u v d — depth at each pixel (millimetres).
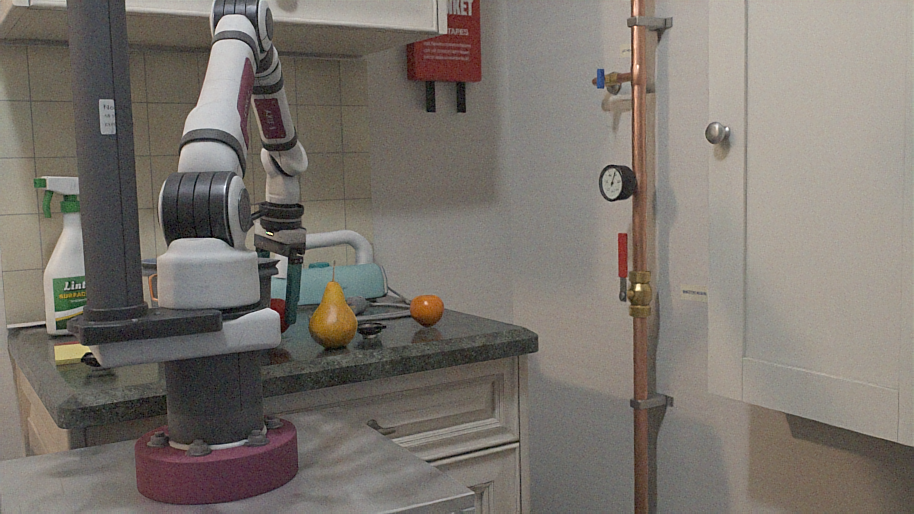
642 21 1654
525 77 2079
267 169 1346
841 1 1200
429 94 1997
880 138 1167
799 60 1262
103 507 890
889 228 1166
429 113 2027
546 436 2114
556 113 1992
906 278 1143
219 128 955
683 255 1699
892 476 1366
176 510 877
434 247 2059
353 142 1921
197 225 908
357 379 1293
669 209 1721
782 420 1533
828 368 1260
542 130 2039
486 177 2123
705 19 1610
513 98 2125
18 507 896
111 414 1113
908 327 1146
